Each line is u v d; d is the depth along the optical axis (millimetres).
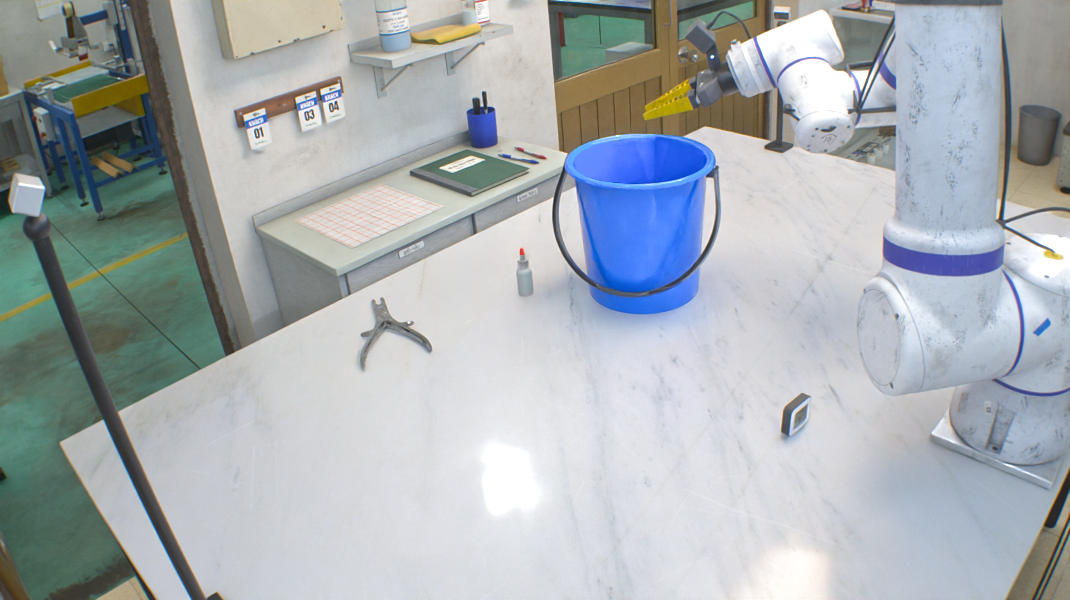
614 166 1590
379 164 2158
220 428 1297
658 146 1580
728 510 1054
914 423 1162
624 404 1275
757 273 1601
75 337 720
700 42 1388
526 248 1779
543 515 1079
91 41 5586
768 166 2087
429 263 1755
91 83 4969
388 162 2173
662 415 1243
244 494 1152
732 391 1279
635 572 978
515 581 981
